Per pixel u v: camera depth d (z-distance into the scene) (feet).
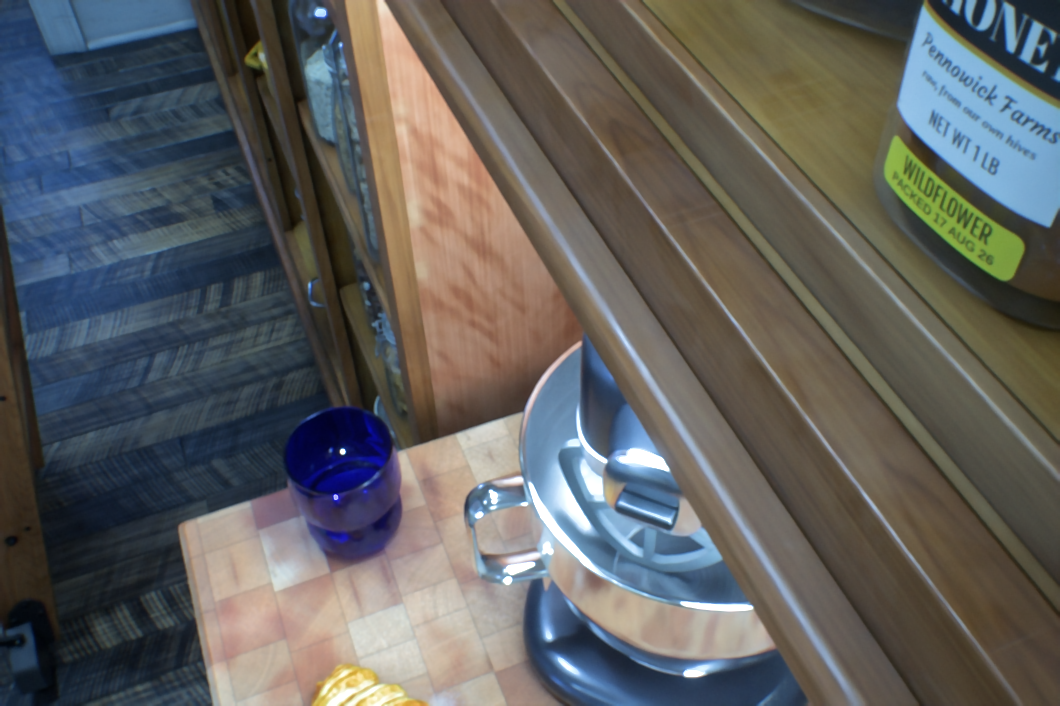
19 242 8.180
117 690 5.653
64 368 7.261
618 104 1.019
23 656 5.449
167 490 6.538
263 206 7.783
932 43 0.673
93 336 7.464
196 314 7.594
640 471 1.584
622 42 1.036
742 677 2.346
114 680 5.690
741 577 0.813
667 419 0.890
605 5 1.048
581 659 2.384
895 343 0.742
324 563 2.702
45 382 7.178
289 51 4.253
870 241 0.768
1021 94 0.616
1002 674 0.616
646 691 2.329
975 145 0.663
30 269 7.963
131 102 9.453
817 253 0.805
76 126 9.220
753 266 0.858
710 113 0.904
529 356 3.046
